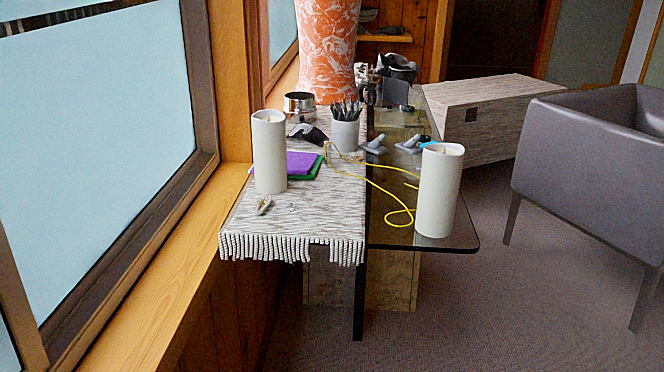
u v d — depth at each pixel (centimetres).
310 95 155.7
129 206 92.4
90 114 77.6
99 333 74.4
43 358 62.5
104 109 81.7
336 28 159.0
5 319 55.9
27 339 59.3
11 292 56.1
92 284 79.9
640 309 172.3
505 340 171.9
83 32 74.6
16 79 60.7
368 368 159.4
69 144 72.4
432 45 359.7
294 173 113.2
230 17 116.9
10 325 56.6
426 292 195.3
